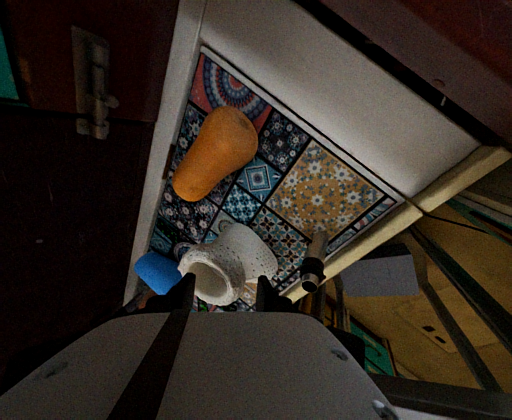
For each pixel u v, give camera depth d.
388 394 0.351
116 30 0.142
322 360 0.054
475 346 1.091
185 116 0.213
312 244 0.183
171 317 0.069
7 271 0.197
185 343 0.054
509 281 0.882
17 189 0.157
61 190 0.187
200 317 0.072
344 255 0.203
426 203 0.153
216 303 0.189
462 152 0.143
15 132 0.134
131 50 0.158
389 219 0.173
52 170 0.169
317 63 0.150
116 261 0.362
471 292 0.459
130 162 0.234
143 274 0.314
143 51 0.166
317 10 0.388
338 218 0.201
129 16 0.143
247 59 0.166
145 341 0.054
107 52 0.145
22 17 0.106
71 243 0.242
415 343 1.236
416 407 0.320
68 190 0.193
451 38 0.082
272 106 0.177
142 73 0.177
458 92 0.108
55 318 0.322
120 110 0.183
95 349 0.050
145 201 0.306
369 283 0.882
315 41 0.145
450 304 1.034
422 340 1.206
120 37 0.147
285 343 0.059
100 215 0.251
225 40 0.166
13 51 0.114
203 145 0.162
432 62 0.101
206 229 0.284
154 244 0.354
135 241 0.373
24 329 0.276
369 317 1.279
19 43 0.111
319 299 0.638
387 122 0.151
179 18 0.171
